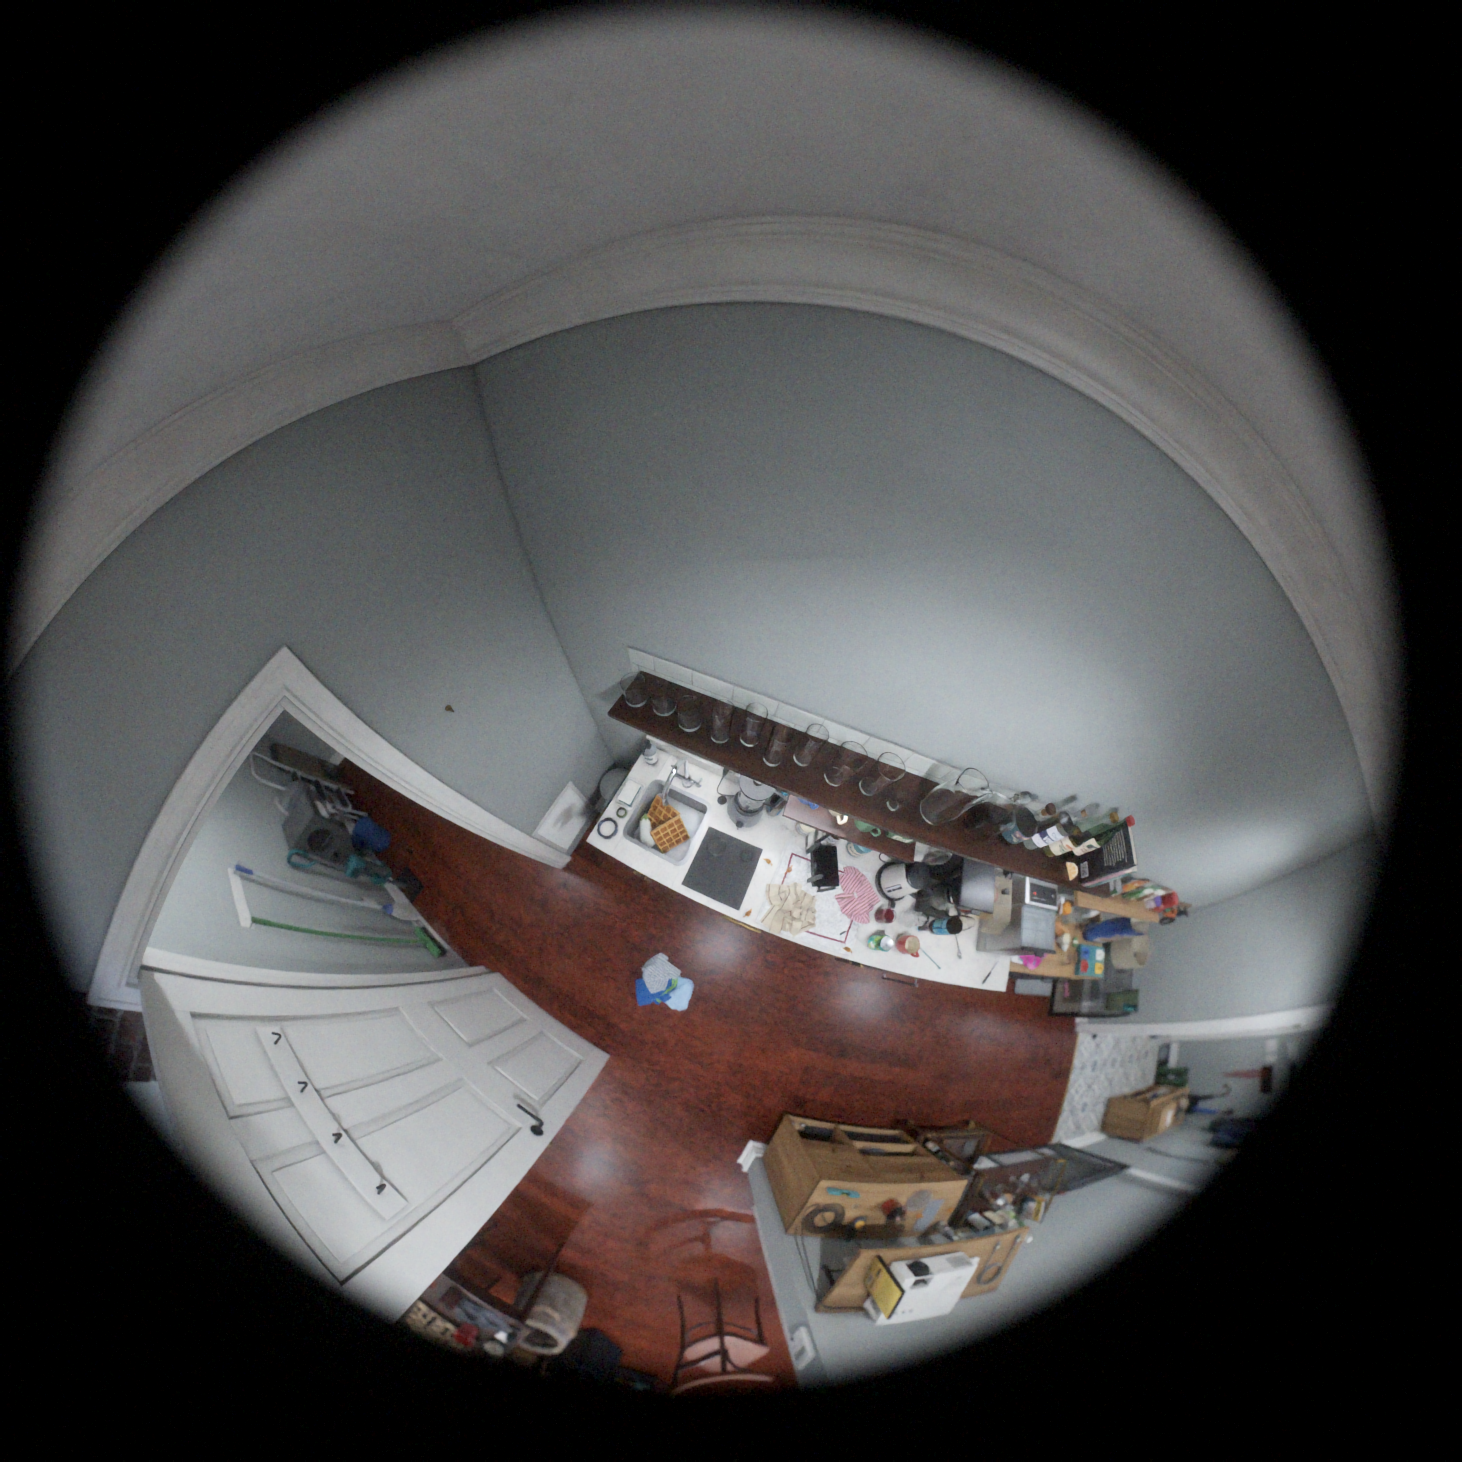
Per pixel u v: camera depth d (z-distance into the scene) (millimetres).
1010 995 1214
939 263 127
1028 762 654
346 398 267
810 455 450
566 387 486
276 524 262
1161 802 416
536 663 1206
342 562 436
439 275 146
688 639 935
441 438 521
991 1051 972
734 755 942
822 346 308
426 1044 550
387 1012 550
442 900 1679
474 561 786
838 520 514
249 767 946
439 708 835
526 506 793
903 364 280
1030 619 441
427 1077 406
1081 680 439
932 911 1053
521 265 202
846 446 413
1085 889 572
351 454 347
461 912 1656
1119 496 212
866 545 523
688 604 832
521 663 1127
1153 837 488
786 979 1554
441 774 898
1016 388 219
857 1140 675
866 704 809
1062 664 450
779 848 1308
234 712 253
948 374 259
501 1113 450
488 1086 539
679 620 892
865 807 837
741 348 351
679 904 1864
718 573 719
